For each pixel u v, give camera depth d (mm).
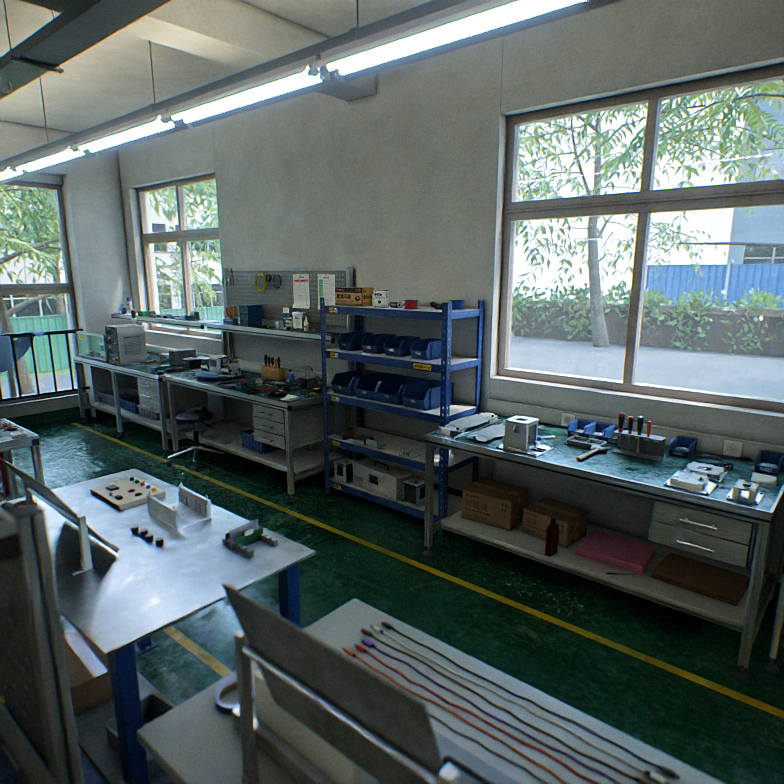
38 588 935
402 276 4364
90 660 2188
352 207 4575
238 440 5397
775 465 2889
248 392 4724
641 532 3499
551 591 3255
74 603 1588
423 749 776
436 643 1573
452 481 4385
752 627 2493
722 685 2517
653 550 3217
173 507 2036
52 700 978
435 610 3075
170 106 3224
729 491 2599
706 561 3185
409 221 4235
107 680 2134
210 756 1208
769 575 3042
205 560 1823
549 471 3004
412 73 4004
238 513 4306
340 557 3644
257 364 5590
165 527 2058
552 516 3388
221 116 3162
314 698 928
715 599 2817
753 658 2691
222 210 5695
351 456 4977
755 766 2106
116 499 2259
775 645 2584
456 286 4065
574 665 2645
